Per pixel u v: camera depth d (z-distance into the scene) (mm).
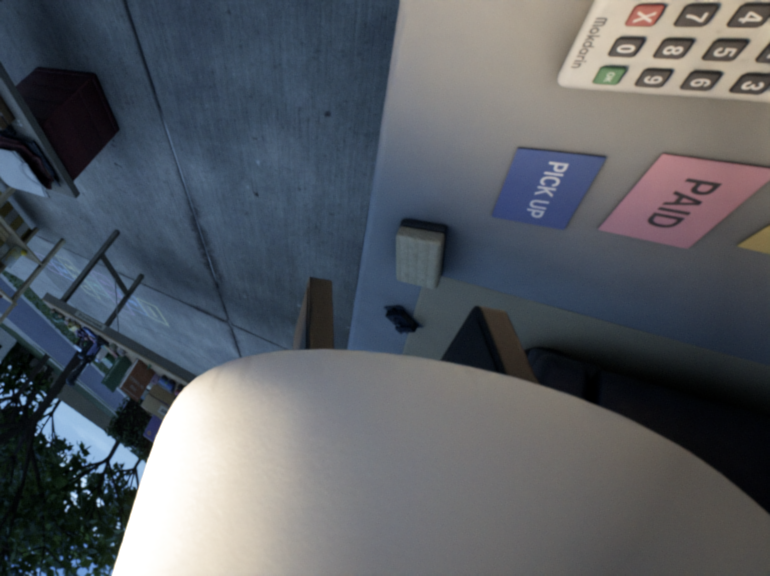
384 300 697
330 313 73
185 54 1510
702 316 420
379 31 1089
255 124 1578
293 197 1771
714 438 411
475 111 393
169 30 1469
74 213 3433
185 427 55
